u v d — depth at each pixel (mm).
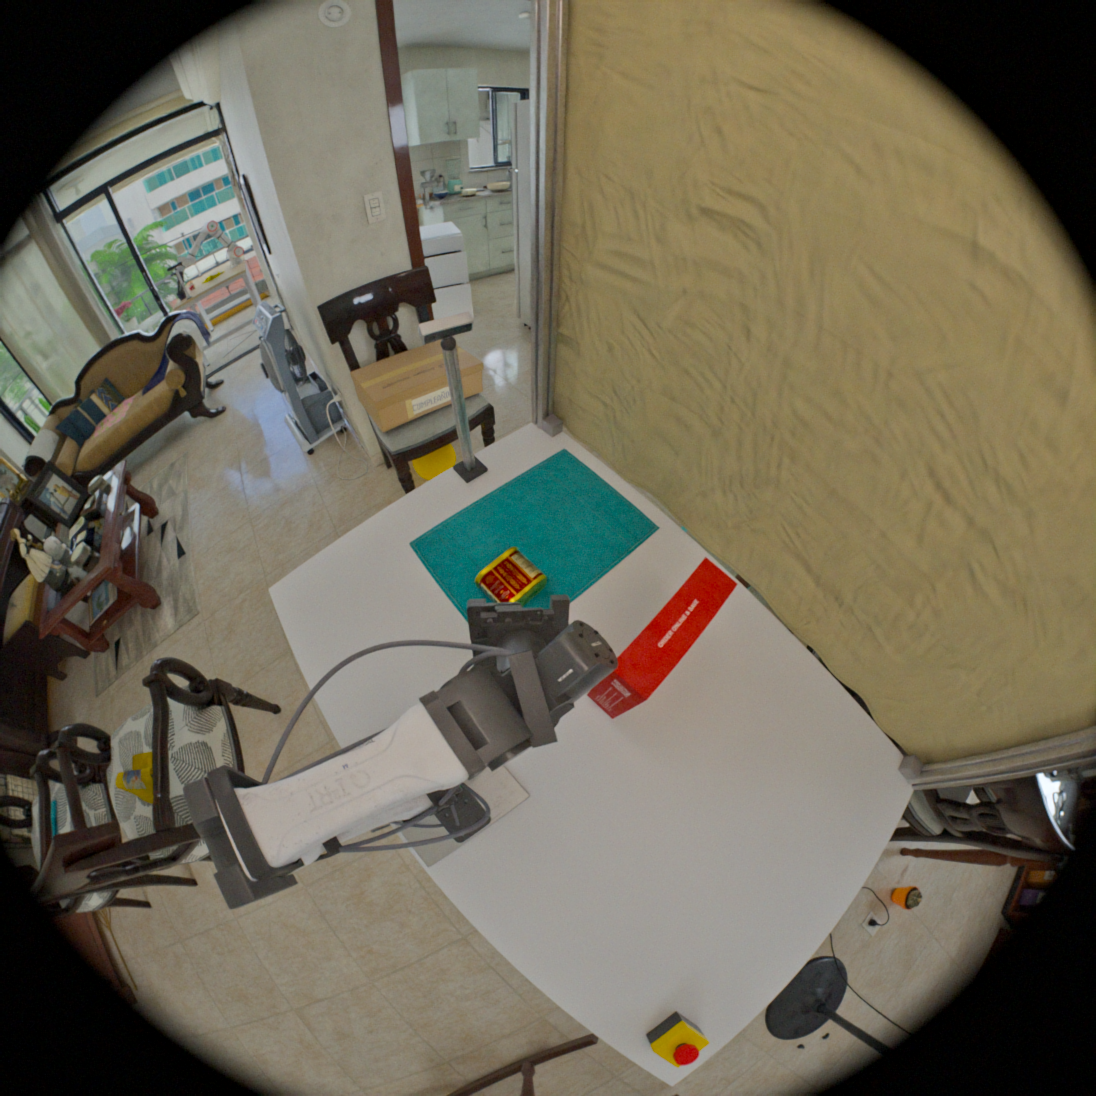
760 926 370
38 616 883
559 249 568
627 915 410
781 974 306
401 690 610
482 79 1803
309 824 177
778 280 346
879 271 237
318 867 900
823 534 510
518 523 790
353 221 924
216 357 2795
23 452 1295
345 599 697
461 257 2274
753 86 181
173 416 1910
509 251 3091
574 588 714
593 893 434
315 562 739
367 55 460
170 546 1579
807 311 340
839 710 568
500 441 920
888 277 233
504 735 259
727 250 372
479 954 781
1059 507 166
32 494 871
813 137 187
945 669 381
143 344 1730
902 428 320
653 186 372
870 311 274
